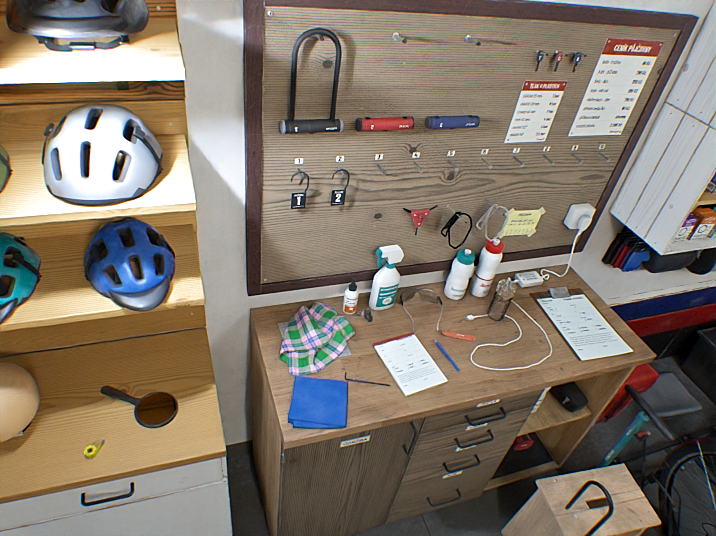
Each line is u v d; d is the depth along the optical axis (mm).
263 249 1492
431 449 1647
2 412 1160
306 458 1426
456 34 1245
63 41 856
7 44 819
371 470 1608
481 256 1748
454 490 1958
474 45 1279
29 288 1078
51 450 1249
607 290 2300
